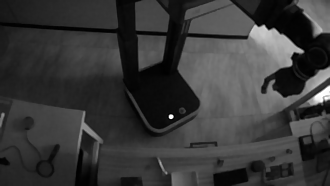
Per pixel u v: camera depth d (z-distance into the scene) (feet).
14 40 6.508
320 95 5.991
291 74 1.412
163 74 5.369
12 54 6.074
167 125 4.382
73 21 6.831
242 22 6.952
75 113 2.836
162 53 6.865
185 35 4.268
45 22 6.847
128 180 1.913
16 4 6.104
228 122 5.291
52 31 7.037
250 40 7.660
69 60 6.260
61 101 5.235
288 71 1.449
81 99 5.381
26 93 5.195
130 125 5.032
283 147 2.371
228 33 7.410
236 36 7.494
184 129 5.085
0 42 5.689
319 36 1.195
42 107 2.803
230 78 6.370
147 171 2.110
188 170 2.154
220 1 2.205
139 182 1.910
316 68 1.159
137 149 2.307
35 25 6.910
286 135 2.998
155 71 5.412
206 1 2.065
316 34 1.182
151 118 4.472
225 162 2.241
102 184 1.917
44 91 5.358
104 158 2.165
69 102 5.256
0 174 1.844
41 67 5.918
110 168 2.083
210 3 2.123
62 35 6.960
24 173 1.989
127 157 2.215
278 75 1.523
